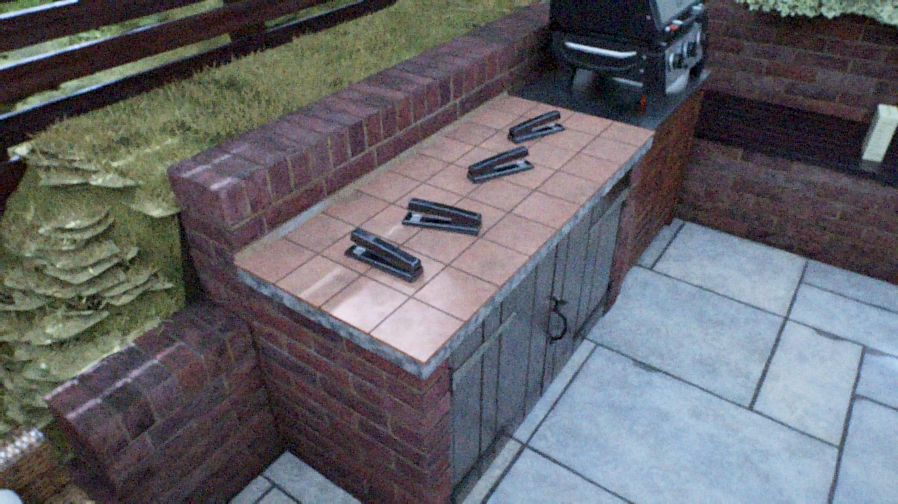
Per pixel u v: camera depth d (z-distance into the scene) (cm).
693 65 257.4
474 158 199.1
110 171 172.3
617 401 216.6
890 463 195.3
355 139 178.2
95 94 192.4
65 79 184.1
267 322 163.3
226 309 174.2
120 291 166.8
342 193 180.0
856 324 247.3
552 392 220.2
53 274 164.6
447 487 166.3
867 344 238.2
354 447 169.3
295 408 179.9
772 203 280.1
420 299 142.4
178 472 165.6
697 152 289.2
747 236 294.7
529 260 157.0
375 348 135.3
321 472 191.9
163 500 164.5
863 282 268.7
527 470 194.7
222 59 225.3
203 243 163.0
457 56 221.6
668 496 186.8
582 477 192.9
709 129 282.2
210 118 197.0
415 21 276.4
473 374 157.7
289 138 168.1
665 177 264.2
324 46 247.7
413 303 141.3
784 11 261.5
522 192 181.3
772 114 294.9
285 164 158.8
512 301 163.2
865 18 268.7
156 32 202.1
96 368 155.3
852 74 281.7
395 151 195.8
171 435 159.4
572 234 185.8
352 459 173.8
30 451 110.2
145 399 148.7
